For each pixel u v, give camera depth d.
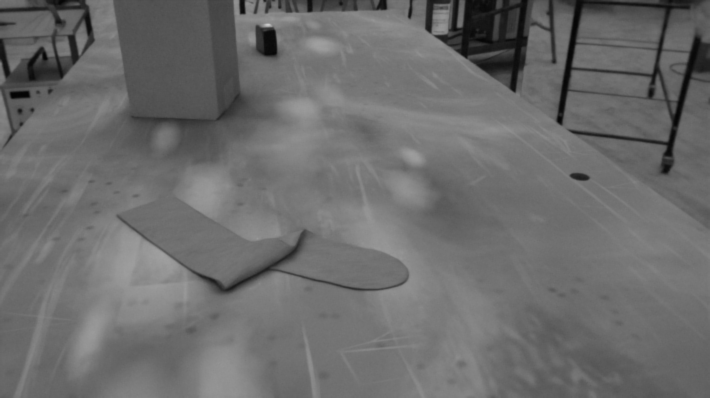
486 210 0.623
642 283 0.508
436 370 0.416
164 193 0.657
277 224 0.597
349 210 0.623
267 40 1.187
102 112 0.895
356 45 1.279
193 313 0.472
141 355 0.429
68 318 0.466
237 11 6.373
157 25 0.812
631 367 0.418
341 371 0.415
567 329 0.455
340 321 0.463
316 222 0.600
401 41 1.313
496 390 0.399
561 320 0.464
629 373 0.412
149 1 0.799
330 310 0.475
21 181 0.684
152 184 0.677
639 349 0.435
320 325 0.459
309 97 0.960
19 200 0.642
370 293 0.495
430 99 0.951
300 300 0.486
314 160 0.737
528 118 0.872
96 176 0.696
